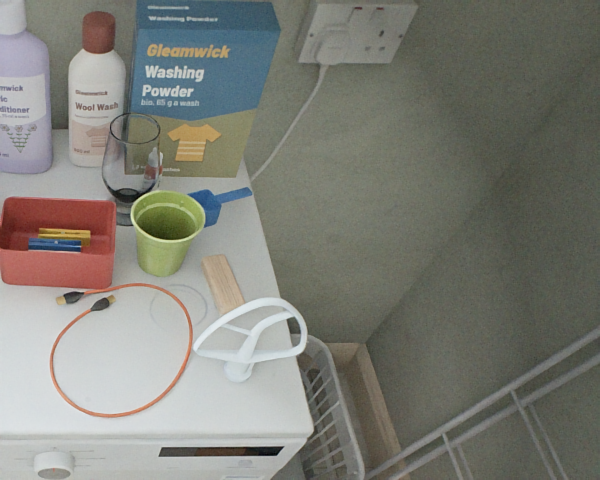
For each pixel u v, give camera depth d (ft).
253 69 2.322
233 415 2.107
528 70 2.874
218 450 2.198
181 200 2.365
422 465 4.282
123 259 2.526
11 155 2.726
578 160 2.917
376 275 4.307
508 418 3.421
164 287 2.438
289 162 3.392
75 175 2.828
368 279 4.348
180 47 2.254
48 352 2.262
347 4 2.507
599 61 2.782
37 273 2.355
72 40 2.758
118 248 2.561
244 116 2.512
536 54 2.799
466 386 3.795
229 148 2.661
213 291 2.319
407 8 2.514
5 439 2.146
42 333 2.312
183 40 2.226
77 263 2.284
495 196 3.514
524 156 3.278
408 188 3.563
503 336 3.460
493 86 2.954
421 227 3.862
